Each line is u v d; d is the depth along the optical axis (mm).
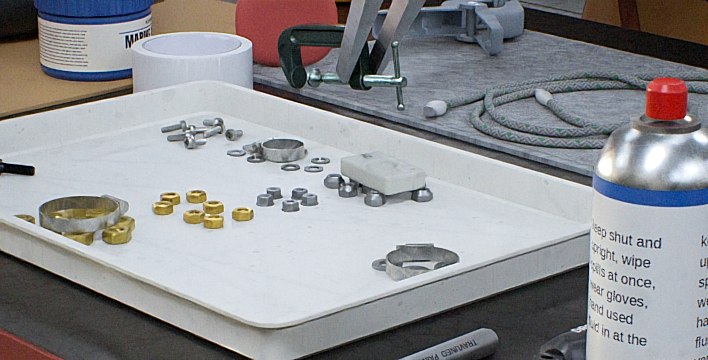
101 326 1196
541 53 1844
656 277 934
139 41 1703
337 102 1683
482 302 1235
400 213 1391
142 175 1477
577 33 1941
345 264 1290
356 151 1521
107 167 1496
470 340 1136
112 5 1721
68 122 1555
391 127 1618
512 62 1810
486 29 1938
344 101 1679
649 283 935
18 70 1783
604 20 3854
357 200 1419
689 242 929
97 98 1705
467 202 1415
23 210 1397
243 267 1284
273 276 1268
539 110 1652
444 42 1886
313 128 1553
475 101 1679
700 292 940
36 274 1283
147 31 1761
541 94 1661
